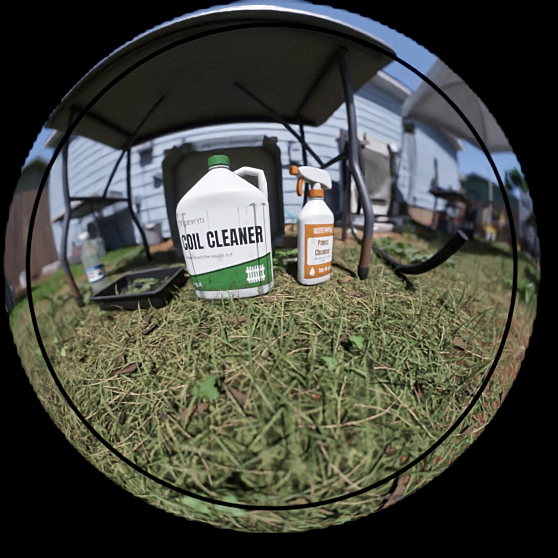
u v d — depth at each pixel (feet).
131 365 0.389
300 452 0.198
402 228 4.130
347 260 1.574
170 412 0.276
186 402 0.317
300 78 0.853
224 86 0.915
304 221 0.892
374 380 0.357
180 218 0.736
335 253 1.884
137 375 0.369
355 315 0.699
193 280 0.887
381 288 0.925
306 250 0.956
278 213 2.461
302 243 0.959
